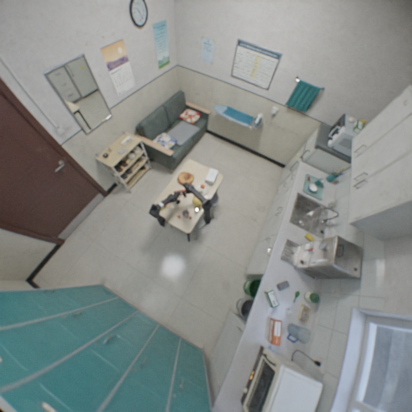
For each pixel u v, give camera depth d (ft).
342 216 5.555
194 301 6.754
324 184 6.865
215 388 3.999
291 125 8.238
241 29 6.001
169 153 7.889
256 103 8.210
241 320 5.336
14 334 2.056
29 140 4.298
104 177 7.785
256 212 9.032
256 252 7.234
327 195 6.604
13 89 3.419
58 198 6.012
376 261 3.561
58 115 4.710
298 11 4.827
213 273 7.356
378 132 4.187
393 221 3.070
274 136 9.242
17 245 5.222
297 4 4.692
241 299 6.618
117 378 2.553
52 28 3.456
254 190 9.700
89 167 6.723
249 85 7.654
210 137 11.399
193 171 6.928
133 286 6.765
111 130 6.851
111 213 8.146
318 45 5.308
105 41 4.800
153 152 8.544
